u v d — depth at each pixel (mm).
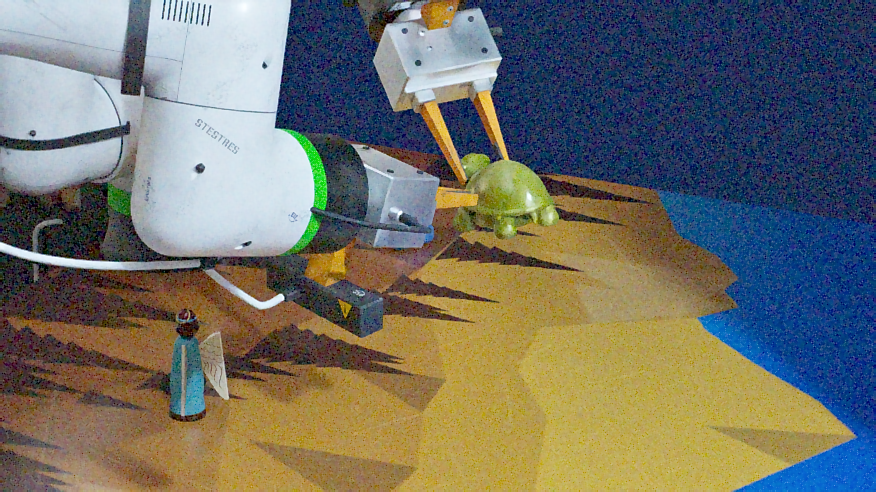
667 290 2563
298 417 2219
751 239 2725
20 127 2363
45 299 2476
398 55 1966
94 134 2402
